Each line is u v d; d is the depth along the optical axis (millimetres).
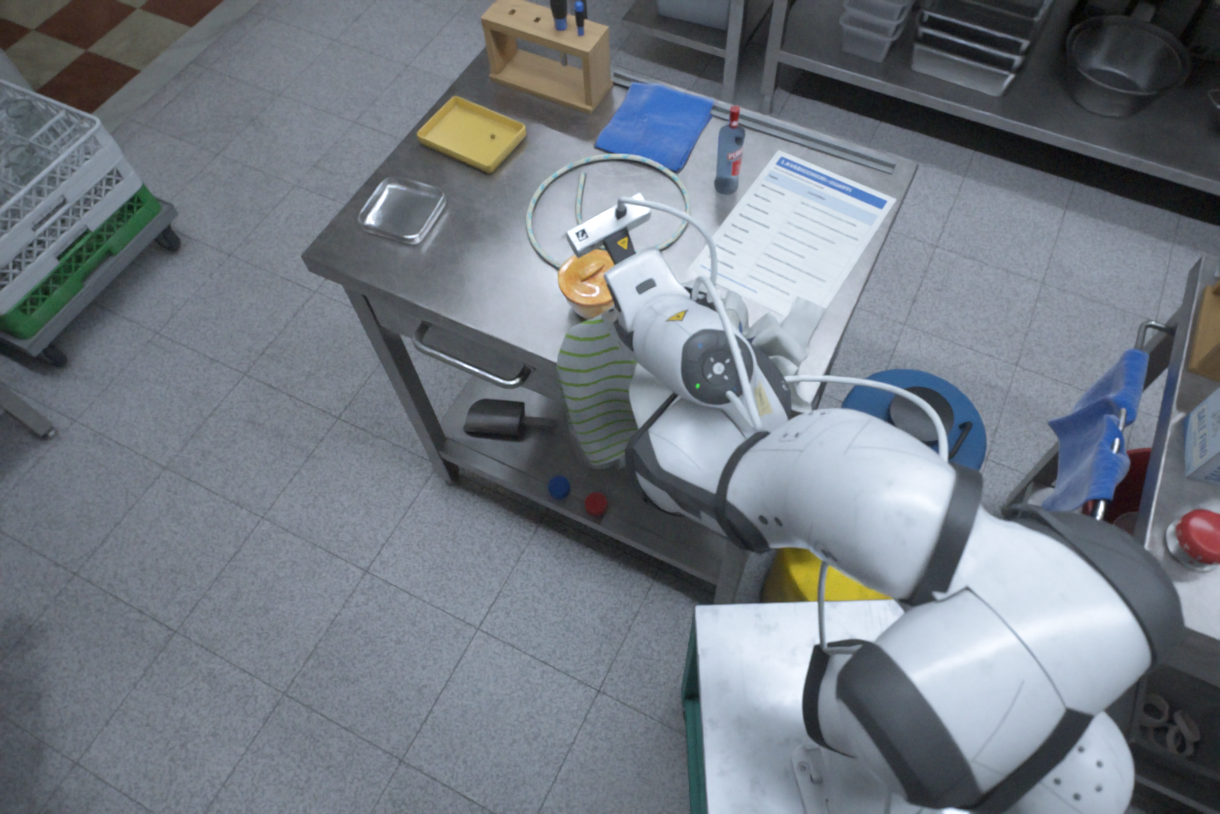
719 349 758
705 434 819
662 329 797
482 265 1274
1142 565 492
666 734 1755
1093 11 2462
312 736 1758
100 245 2199
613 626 1869
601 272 1169
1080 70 2230
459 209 1332
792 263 1271
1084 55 2378
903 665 497
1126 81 2387
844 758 978
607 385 1163
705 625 1195
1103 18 2344
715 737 1120
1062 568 499
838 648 784
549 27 1368
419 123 1430
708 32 2545
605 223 869
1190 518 1016
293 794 1702
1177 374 1172
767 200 1336
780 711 1136
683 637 1856
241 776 1720
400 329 1424
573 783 1709
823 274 1260
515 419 1904
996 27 2361
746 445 691
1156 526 1057
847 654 807
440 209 1319
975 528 525
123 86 2780
